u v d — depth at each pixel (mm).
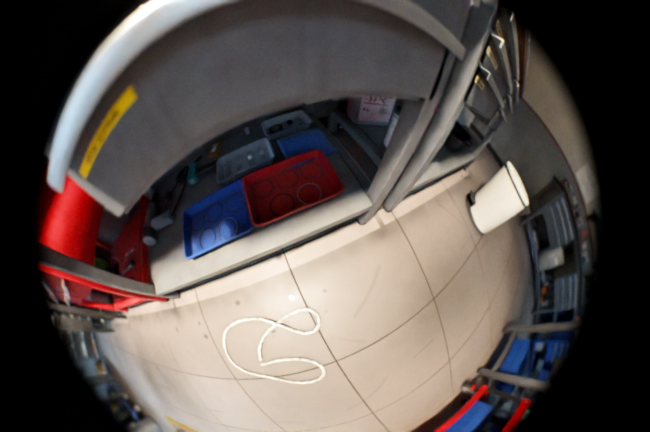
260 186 455
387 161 300
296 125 574
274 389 327
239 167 465
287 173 472
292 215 420
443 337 385
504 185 310
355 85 104
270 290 501
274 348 415
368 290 502
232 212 423
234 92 72
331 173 446
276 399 299
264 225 399
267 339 429
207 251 369
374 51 67
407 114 185
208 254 375
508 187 282
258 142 500
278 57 60
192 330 398
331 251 556
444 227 587
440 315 434
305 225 410
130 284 173
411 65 80
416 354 375
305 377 365
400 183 458
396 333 429
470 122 1098
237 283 505
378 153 521
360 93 126
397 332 431
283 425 201
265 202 434
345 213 423
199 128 81
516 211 264
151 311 375
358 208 429
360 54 71
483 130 971
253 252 382
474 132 1169
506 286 395
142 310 353
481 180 744
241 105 86
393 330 436
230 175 477
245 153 509
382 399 283
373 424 187
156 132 52
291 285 510
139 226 402
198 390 221
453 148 556
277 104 110
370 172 690
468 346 315
